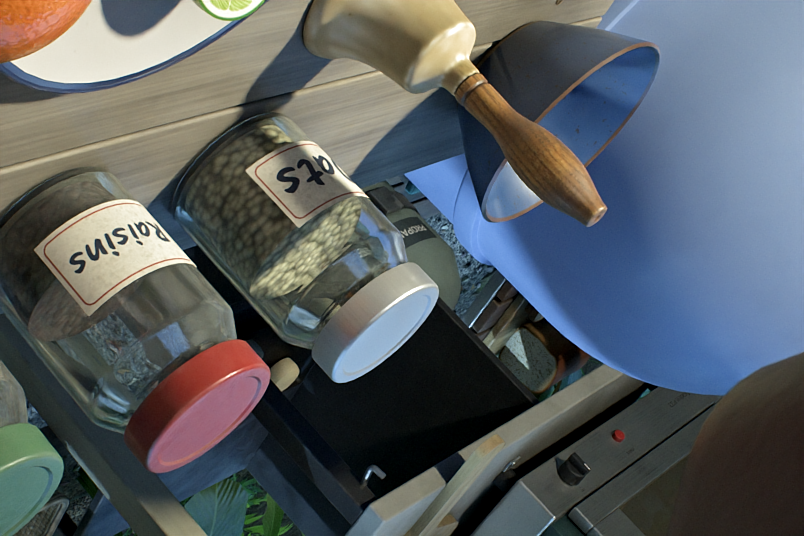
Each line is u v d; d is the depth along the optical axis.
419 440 2.237
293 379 2.191
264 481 2.469
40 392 1.903
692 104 1.140
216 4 0.566
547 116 0.961
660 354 1.247
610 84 0.946
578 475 2.048
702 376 1.263
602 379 2.153
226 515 3.689
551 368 2.794
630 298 1.210
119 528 2.253
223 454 2.343
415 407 2.224
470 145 0.883
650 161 1.154
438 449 2.219
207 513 3.641
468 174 1.260
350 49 0.705
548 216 1.224
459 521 2.146
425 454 2.237
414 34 0.685
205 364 0.609
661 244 1.169
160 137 0.683
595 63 0.839
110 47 0.577
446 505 1.878
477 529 2.086
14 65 0.530
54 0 0.404
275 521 3.989
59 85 0.561
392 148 0.895
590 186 0.672
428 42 0.683
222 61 0.671
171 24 0.597
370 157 0.881
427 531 1.927
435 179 1.322
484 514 2.266
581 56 0.847
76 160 0.645
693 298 1.184
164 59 0.603
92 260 0.619
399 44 0.688
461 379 2.157
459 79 0.692
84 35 0.562
